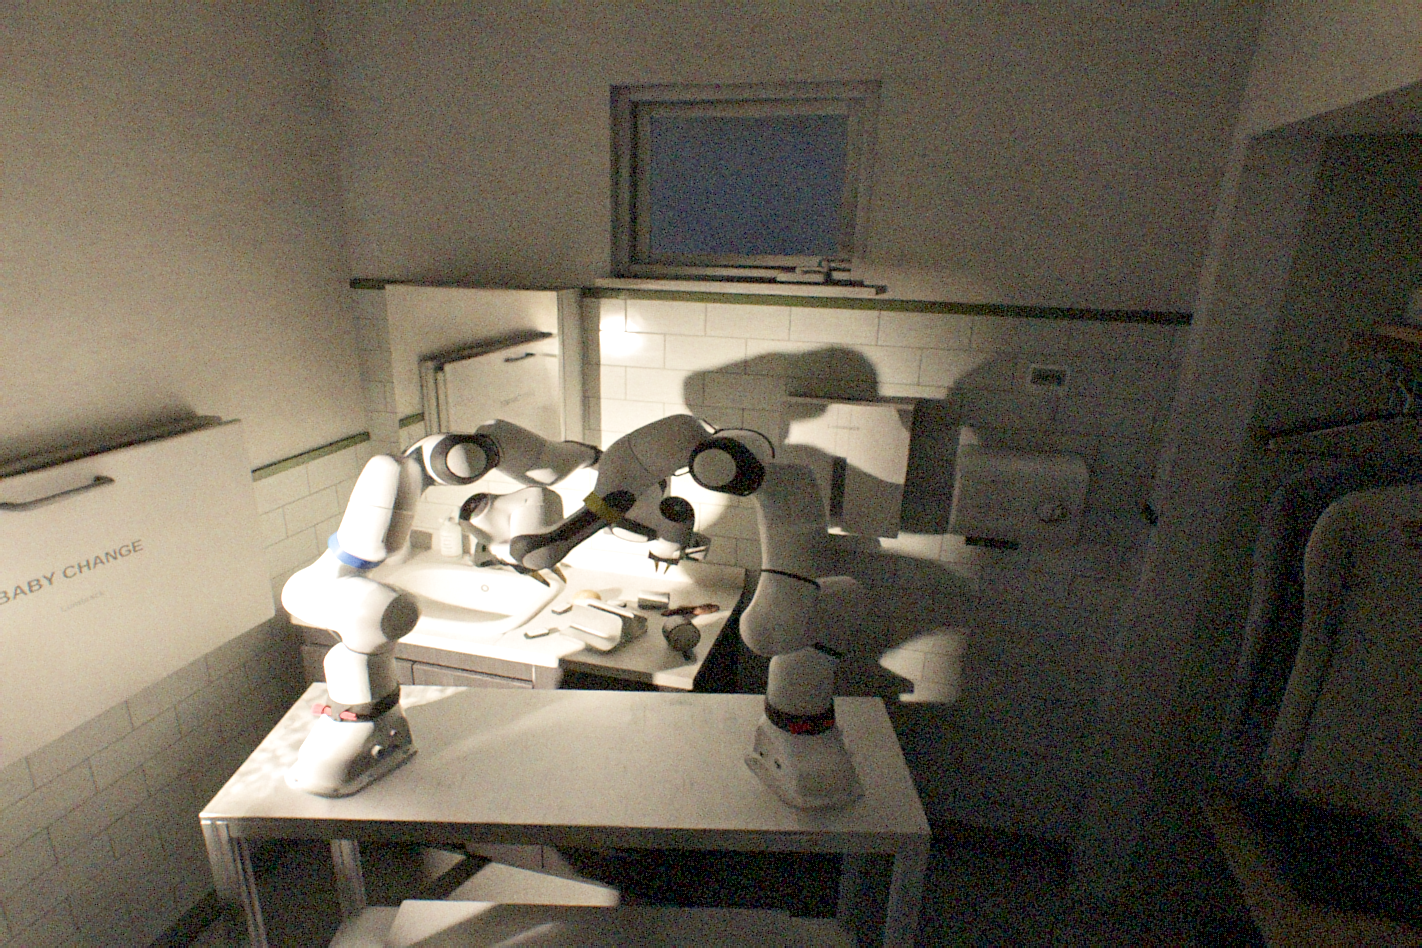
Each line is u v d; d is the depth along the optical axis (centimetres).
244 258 187.4
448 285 204.7
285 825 132.4
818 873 219.2
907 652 215.1
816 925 187.5
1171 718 192.8
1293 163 152.2
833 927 187.1
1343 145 149.4
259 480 198.7
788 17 174.9
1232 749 159.3
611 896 211.2
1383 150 148.2
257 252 190.8
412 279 218.3
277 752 147.6
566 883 215.1
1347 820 182.7
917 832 131.4
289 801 135.2
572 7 185.6
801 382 199.2
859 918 206.0
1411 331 144.8
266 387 198.4
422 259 215.6
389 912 188.4
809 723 140.2
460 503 236.6
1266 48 150.2
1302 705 136.1
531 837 132.7
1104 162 168.5
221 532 176.0
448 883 214.1
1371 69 110.9
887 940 142.6
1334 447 160.4
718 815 134.4
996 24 165.6
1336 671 132.5
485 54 194.0
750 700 168.0
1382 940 155.4
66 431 152.8
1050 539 182.1
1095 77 164.1
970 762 220.9
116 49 153.5
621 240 203.7
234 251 184.5
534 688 188.8
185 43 166.8
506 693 168.4
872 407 184.8
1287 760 139.7
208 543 173.0
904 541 205.4
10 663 136.9
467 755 148.2
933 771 224.8
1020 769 217.7
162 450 159.7
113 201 156.2
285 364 203.5
